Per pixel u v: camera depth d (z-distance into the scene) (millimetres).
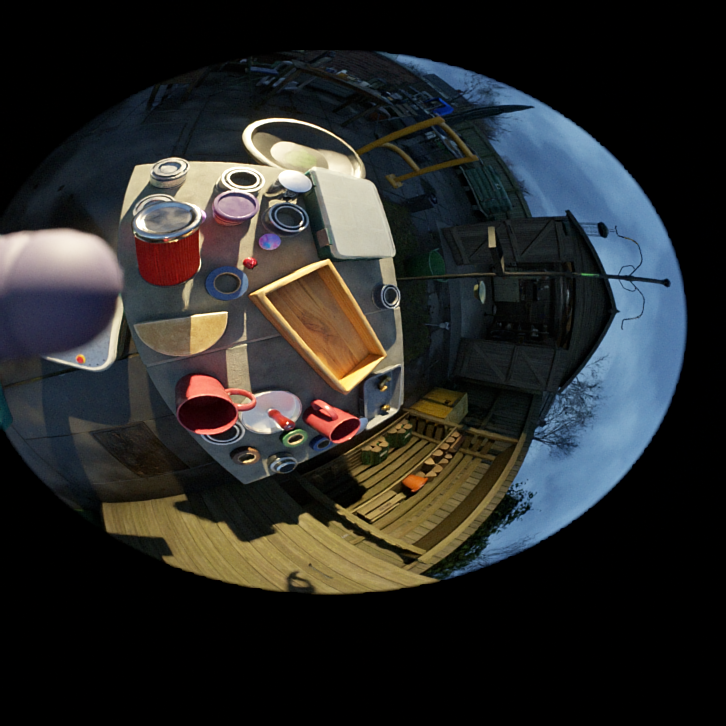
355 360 474
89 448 414
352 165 574
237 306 316
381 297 481
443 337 2701
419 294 2144
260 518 598
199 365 284
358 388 509
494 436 1333
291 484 1359
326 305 409
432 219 2381
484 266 4319
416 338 2201
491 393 2922
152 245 135
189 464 843
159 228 130
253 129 301
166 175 163
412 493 1282
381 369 557
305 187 286
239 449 313
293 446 380
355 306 398
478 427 2157
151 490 578
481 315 4141
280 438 373
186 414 225
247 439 333
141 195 177
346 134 1331
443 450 1432
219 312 288
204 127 570
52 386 368
